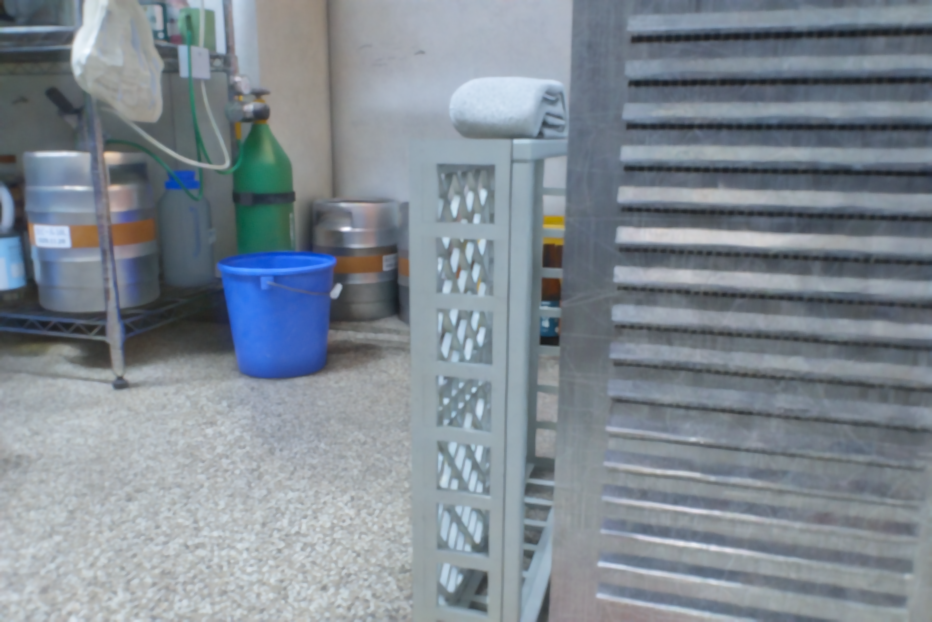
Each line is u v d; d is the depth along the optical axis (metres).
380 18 2.159
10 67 2.066
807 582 0.508
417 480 0.669
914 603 0.492
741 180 0.465
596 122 0.481
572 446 0.533
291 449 1.235
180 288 1.863
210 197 1.983
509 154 0.583
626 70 0.466
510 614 0.673
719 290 0.477
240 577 0.875
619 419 0.518
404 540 0.958
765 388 0.488
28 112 2.082
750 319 0.480
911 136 0.434
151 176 2.019
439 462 0.720
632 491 0.527
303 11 2.060
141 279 1.631
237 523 0.997
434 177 0.604
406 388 1.540
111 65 1.316
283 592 0.847
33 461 1.181
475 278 0.799
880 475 0.480
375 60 2.190
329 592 0.848
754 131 0.457
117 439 1.269
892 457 0.472
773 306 0.476
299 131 2.085
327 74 2.222
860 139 0.442
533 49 2.062
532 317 1.120
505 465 0.643
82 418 1.362
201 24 1.628
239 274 1.521
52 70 2.031
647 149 0.475
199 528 0.984
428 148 0.600
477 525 0.905
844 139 0.444
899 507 0.481
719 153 0.463
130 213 1.586
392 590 0.852
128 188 1.577
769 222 0.465
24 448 1.230
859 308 0.462
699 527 0.521
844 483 0.486
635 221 0.488
